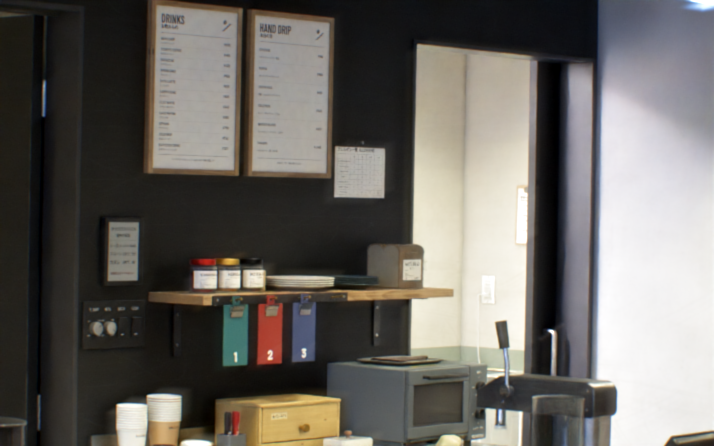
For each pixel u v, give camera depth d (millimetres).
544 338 6970
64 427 5329
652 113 6782
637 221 6821
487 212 9214
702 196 6653
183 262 5587
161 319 5533
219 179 5677
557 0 6761
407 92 6233
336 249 6023
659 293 6762
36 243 5379
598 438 3525
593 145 6911
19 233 5385
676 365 6716
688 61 6689
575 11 6834
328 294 5690
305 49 5888
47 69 5378
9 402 5413
